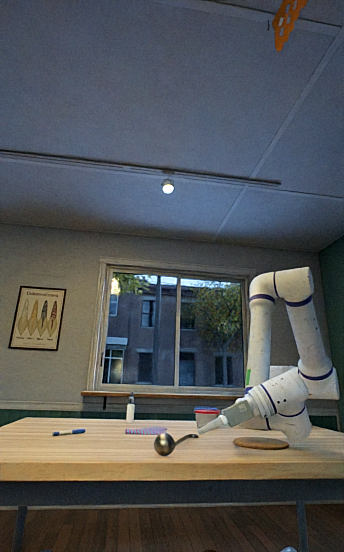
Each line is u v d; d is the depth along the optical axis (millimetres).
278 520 2480
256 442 1054
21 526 1357
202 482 852
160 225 3230
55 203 2881
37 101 1815
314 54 1506
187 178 2468
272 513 2612
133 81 1675
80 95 1768
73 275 3215
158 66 1590
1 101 1822
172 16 1368
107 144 2135
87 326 3072
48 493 792
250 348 1235
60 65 1600
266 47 1482
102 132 2031
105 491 812
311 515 2594
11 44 1505
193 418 2934
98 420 1558
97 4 1333
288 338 3341
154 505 2659
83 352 2988
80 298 3150
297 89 1688
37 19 1396
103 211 2995
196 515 2526
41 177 2510
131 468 787
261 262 3587
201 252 3515
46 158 2264
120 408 2865
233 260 3542
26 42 1494
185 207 2881
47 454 834
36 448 898
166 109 1843
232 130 1981
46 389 2837
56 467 764
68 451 877
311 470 849
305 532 1510
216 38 1451
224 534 2223
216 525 2360
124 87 1711
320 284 3610
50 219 3176
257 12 1339
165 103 1803
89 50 1522
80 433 1171
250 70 1594
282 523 2428
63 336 3008
